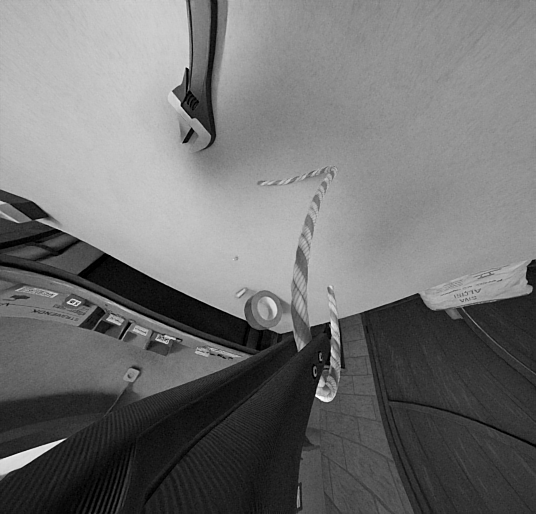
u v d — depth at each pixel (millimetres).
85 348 767
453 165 181
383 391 1194
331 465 1163
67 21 152
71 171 280
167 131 208
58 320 617
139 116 195
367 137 182
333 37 126
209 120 182
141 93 175
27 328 703
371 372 1371
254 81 158
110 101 186
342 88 151
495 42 124
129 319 768
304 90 158
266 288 507
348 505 1012
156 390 870
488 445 787
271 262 404
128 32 145
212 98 174
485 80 135
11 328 687
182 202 305
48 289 641
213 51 140
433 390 974
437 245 281
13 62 184
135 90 174
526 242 246
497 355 863
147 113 191
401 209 244
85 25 150
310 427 1357
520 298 905
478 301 698
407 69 133
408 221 257
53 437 581
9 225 718
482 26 120
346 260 357
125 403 755
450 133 160
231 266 446
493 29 121
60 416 649
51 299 632
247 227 330
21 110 218
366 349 1549
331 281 427
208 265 461
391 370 1263
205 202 298
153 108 186
